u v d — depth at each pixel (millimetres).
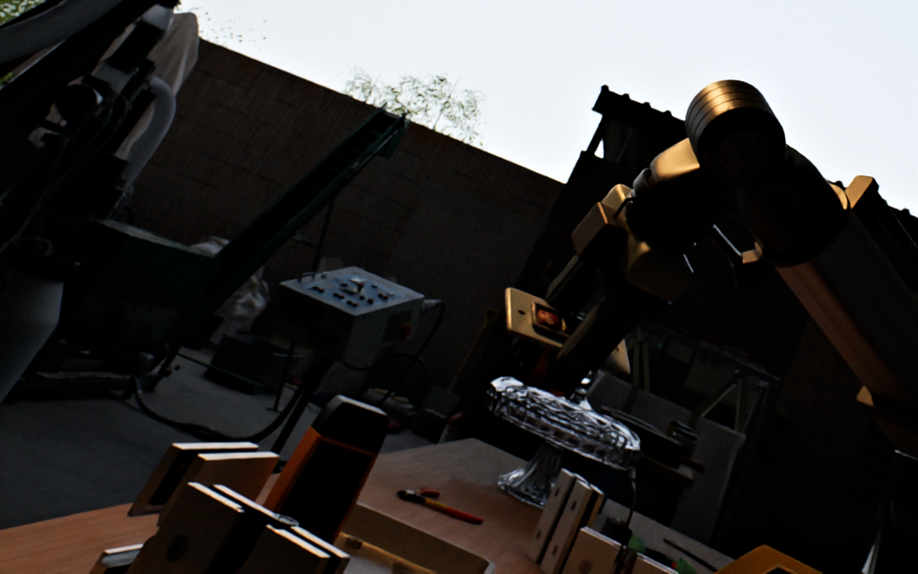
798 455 10163
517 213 10861
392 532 1098
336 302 6038
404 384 10118
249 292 10013
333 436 797
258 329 10409
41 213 5244
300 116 11148
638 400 5979
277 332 6112
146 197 10817
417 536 1100
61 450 4834
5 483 4160
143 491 684
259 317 10447
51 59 4459
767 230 791
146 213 10763
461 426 8135
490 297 10558
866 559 699
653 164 796
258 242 7621
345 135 11091
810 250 792
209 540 588
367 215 10810
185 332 7030
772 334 8613
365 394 9433
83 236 5617
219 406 7185
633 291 761
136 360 6356
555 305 836
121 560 689
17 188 5286
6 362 4344
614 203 815
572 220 8878
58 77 4471
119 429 5568
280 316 6114
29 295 4400
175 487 701
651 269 758
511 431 8303
